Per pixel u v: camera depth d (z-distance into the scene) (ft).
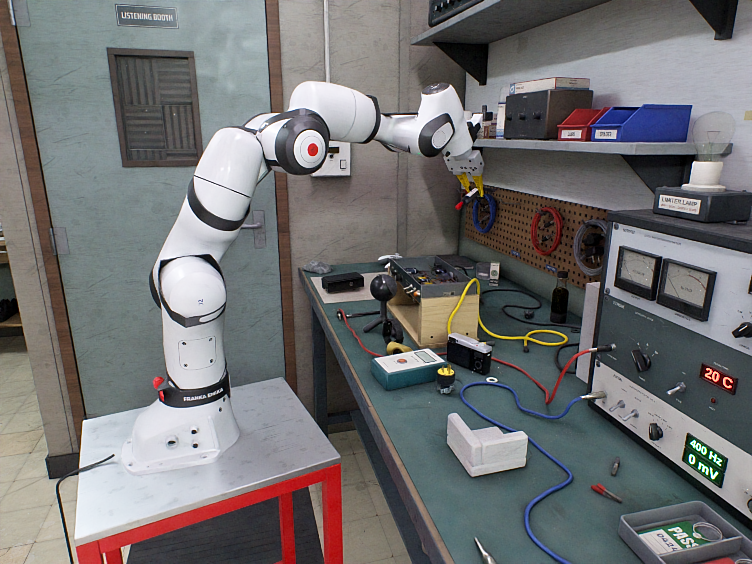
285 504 4.504
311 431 3.500
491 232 6.517
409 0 6.530
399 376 3.528
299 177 6.769
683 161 3.646
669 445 2.678
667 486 2.573
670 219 2.682
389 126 4.109
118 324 6.622
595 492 2.529
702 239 2.381
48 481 6.851
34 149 5.831
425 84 6.899
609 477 2.639
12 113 5.715
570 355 4.093
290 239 6.957
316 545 5.778
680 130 3.470
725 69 3.363
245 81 6.269
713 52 3.437
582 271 4.829
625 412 2.976
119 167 6.141
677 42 3.705
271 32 6.180
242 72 6.233
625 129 3.376
